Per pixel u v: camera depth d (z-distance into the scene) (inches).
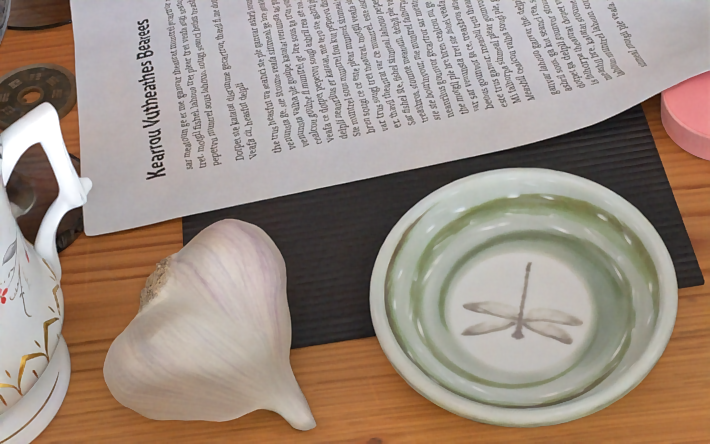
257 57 21.67
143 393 16.14
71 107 21.51
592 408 15.95
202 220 19.58
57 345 18.18
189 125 20.85
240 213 19.58
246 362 16.14
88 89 21.69
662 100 19.54
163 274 16.65
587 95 20.16
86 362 18.29
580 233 17.94
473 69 20.91
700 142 19.08
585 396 16.23
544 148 19.71
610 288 17.47
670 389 16.96
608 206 17.67
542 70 20.72
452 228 18.12
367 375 17.62
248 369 16.19
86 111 21.40
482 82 20.71
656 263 17.05
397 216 19.20
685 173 19.21
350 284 18.50
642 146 19.51
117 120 21.19
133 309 18.79
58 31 22.85
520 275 17.80
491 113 20.26
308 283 18.60
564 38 21.12
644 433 16.60
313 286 18.56
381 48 21.47
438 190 18.03
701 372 17.07
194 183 20.04
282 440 17.14
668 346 17.37
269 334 16.36
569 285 17.63
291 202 19.61
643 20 21.20
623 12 21.36
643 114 19.91
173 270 16.63
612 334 17.07
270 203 19.64
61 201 17.19
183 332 15.88
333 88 21.01
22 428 17.40
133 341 16.11
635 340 16.80
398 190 19.51
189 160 20.36
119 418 17.64
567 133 19.85
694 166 19.28
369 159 19.94
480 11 21.75
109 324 18.67
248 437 17.22
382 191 19.54
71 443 17.48
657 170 19.18
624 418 16.77
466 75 20.85
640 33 20.99
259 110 20.88
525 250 18.02
